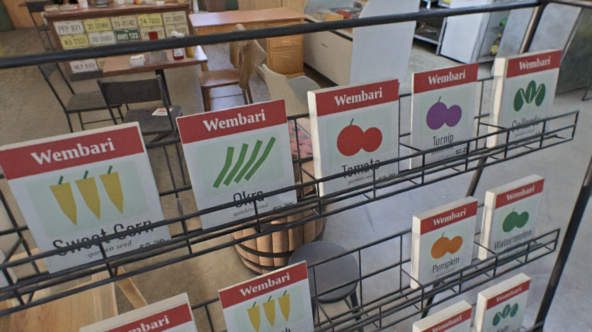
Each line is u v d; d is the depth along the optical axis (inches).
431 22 232.38
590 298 67.63
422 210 89.85
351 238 81.95
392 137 17.15
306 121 71.27
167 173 105.39
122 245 13.69
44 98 156.20
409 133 18.49
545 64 19.72
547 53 19.50
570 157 109.86
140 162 12.96
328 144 15.86
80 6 163.18
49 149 11.70
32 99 155.44
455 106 18.94
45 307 44.84
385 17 17.33
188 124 13.19
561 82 146.56
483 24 172.99
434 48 214.86
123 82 80.52
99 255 13.47
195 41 14.34
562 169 104.39
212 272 74.21
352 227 85.01
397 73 153.26
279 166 15.25
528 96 20.02
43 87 167.79
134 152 12.77
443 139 19.39
